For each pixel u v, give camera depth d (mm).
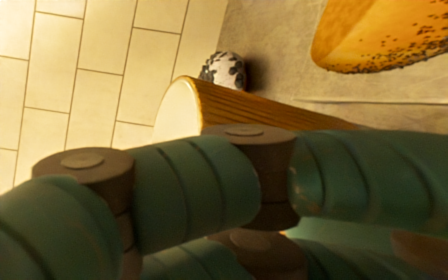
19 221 51
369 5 160
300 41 262
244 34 352
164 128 249
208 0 461
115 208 68
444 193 81
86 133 498
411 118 186
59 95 487
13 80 483
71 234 53
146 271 90
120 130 497
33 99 488
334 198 84
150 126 495
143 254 75
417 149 84
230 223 82
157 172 76
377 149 85
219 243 100
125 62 478
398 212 83
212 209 77
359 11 164
